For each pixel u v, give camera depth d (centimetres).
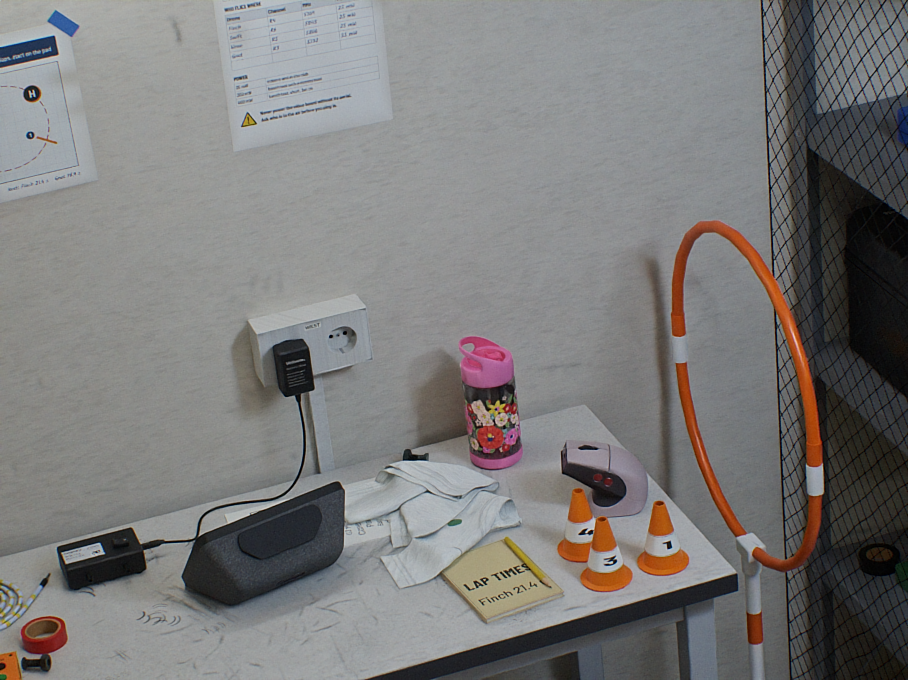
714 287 335.1
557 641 287.5
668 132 322.3
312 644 287.6
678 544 294.0
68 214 298.3
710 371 340.7
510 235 320.7
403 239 315.5
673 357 332.1
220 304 310.5
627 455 306.1
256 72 298.9
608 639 293.8
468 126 311.9
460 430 330.7
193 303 309.1
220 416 317.2
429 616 290.4
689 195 327.5
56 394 307.9
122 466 315.4
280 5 296.3
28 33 287.0
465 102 310.3
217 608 296.6
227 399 316.5
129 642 291.8
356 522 310.3
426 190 313.7
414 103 308.0
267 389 317.9
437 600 293.3
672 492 347.3
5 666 282.8
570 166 319.4
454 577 296.0
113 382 309.9
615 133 319.7
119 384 310.3
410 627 288.7
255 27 296.4
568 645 292.2
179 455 317.6
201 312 310.0
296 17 297.7
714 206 329.6
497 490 314.9
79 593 302.7
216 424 317.5
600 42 313.3
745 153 327.8
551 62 312.1
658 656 358.9
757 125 326.6
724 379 342.1
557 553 300.0
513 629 286.2
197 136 299.8
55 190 296.4
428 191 313.8
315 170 307.2
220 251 307.4
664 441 343.1
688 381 333.3
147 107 296.0
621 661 356.9
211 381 314.6
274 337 309.9
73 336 305.3
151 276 305.5
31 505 313.2
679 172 325.5
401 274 317.6
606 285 329.0
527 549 301.5
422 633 287.3
